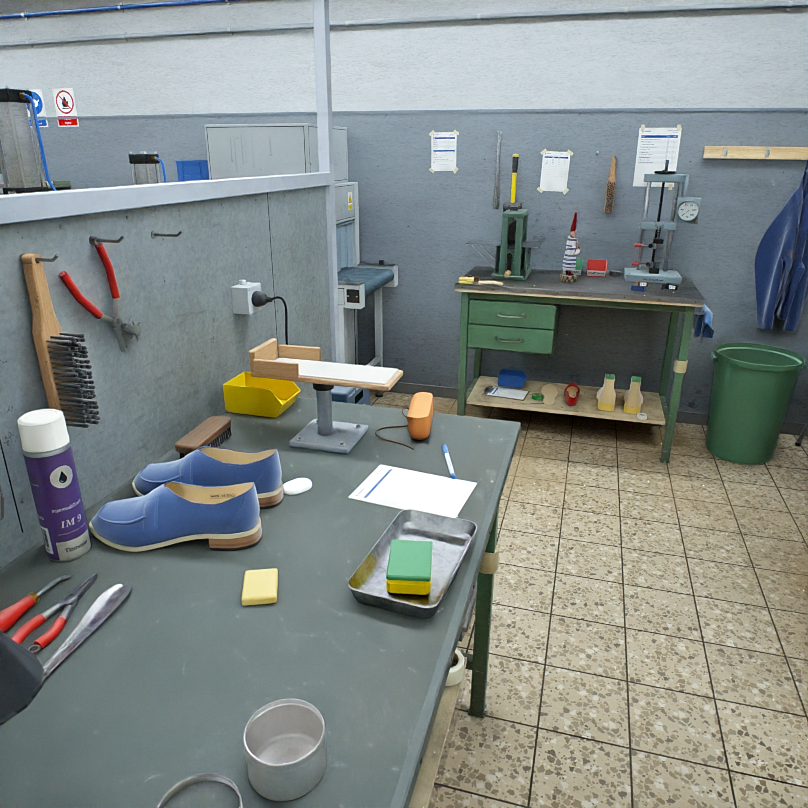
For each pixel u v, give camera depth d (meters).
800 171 3.244
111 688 0.778
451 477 1.282
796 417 3.663
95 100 4.198
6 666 0.489
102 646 0.845
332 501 1.202
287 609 0.917
